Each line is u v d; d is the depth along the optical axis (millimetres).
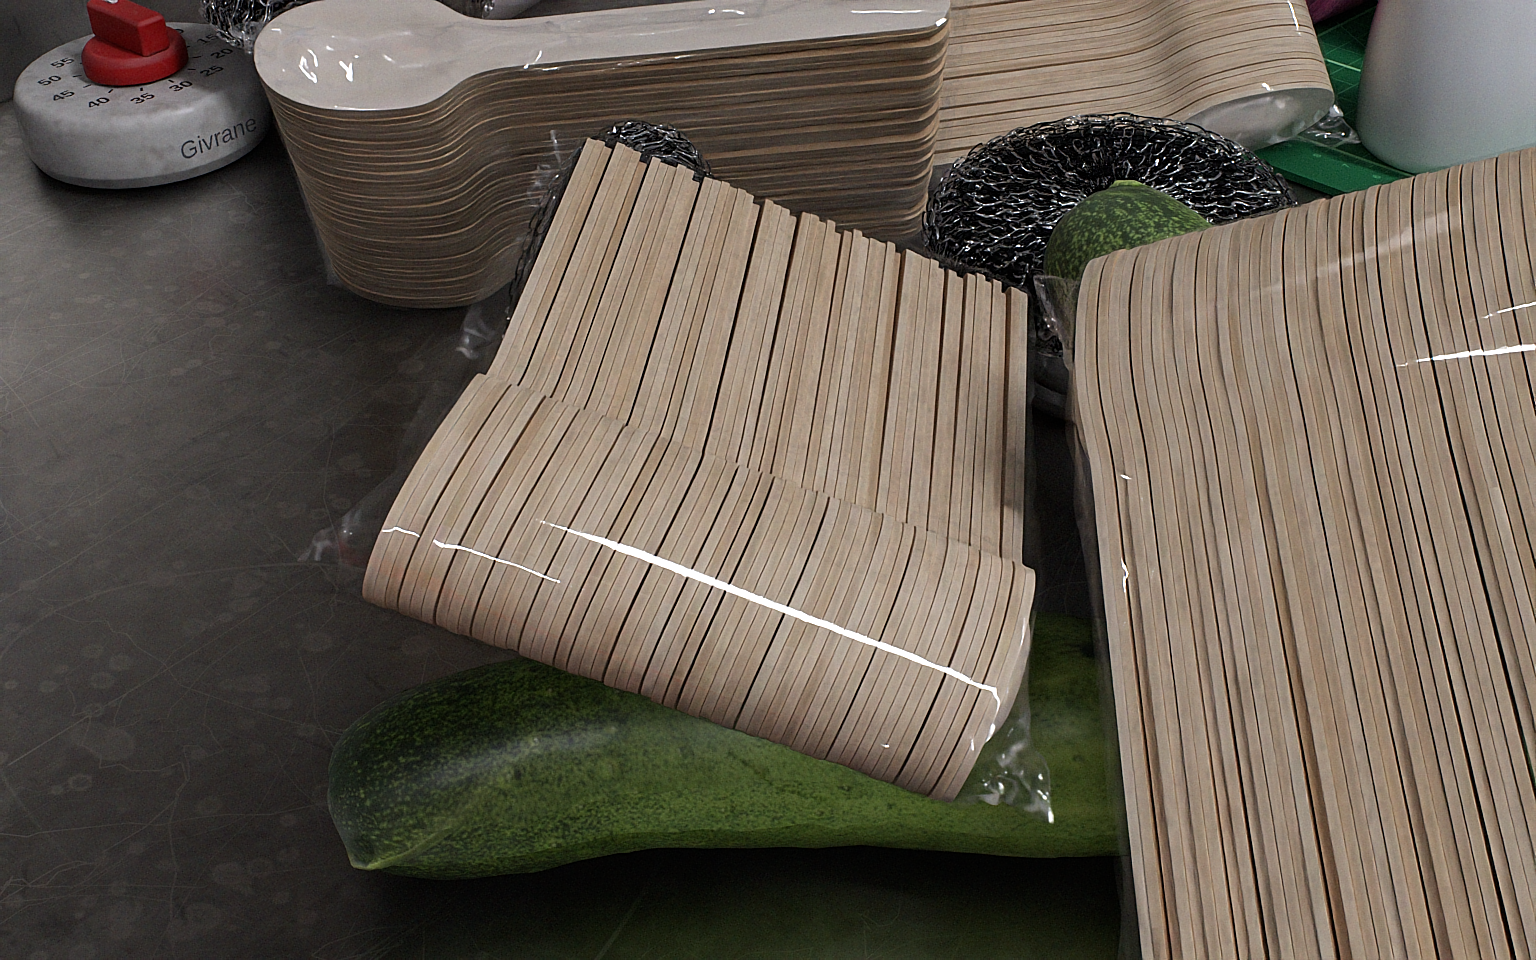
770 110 532
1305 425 364
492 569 332
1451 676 329
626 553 333
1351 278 364
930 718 334
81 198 654
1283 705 336
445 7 513
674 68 512
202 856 420
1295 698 337
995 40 627
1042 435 526
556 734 390
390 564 329
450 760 390
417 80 507
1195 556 358
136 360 575
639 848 403
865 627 336
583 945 396
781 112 533
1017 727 385
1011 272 495
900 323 434
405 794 389
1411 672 331
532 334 388
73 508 519
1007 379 432
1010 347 441
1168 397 370
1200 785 333
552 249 413
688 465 351
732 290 425
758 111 532
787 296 428
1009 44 626
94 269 617
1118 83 619
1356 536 348
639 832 396
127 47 659
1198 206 509
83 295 605
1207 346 369
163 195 653
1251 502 359
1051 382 524
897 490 384
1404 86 606
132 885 414
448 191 537
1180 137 534
